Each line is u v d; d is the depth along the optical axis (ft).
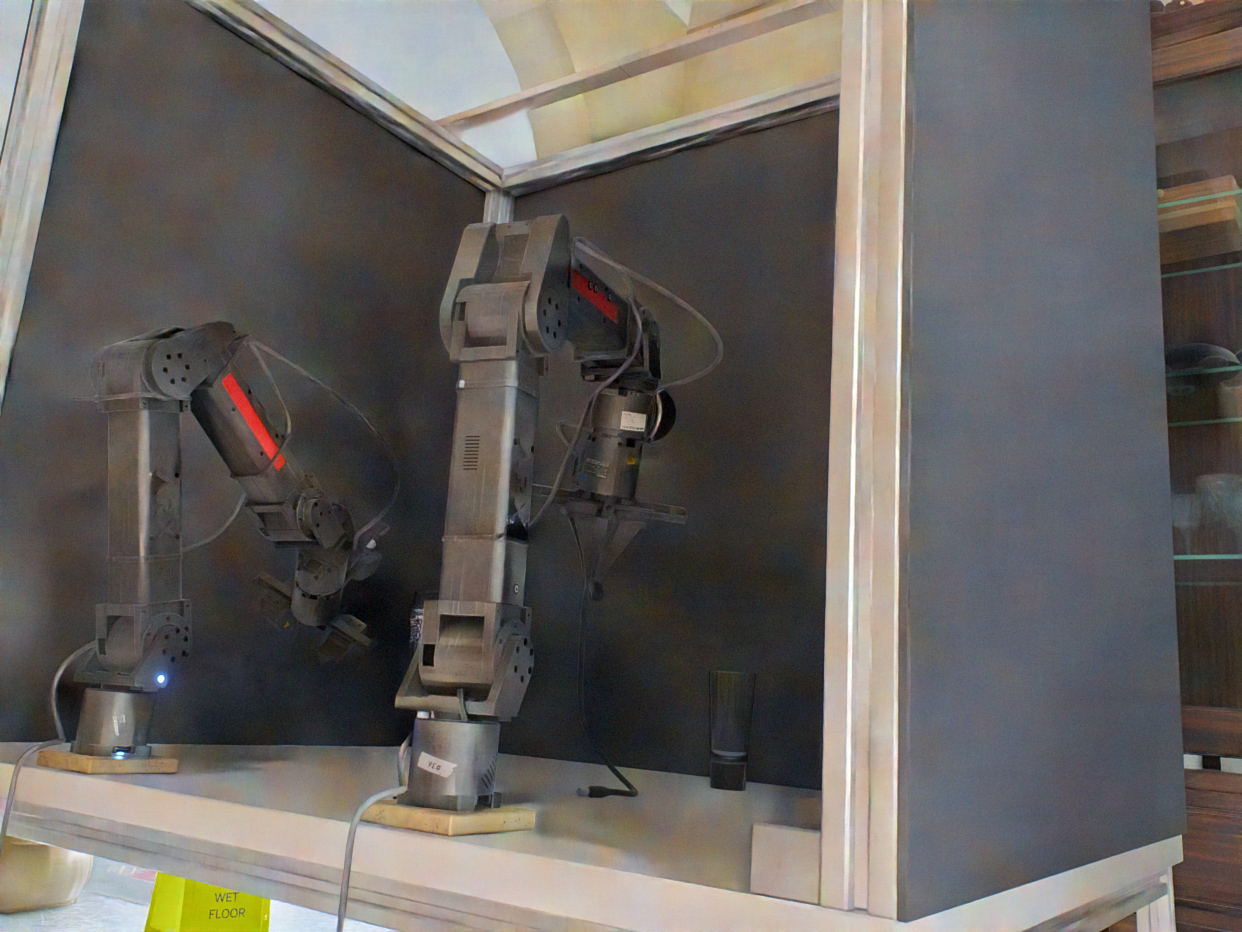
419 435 6.089
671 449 5.641
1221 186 5.591
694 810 3.351
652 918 1.955
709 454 5.500
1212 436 5.895
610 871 2.027
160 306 4.831
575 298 3.044
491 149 10.813
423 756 2.460
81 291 4.537
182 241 4.947
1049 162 2.924
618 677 5.507
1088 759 2.788
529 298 2.702
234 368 3.711
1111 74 3.826
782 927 1.816
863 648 1.875
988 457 2.261
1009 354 2.454
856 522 1.920
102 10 4.711
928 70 2.111
